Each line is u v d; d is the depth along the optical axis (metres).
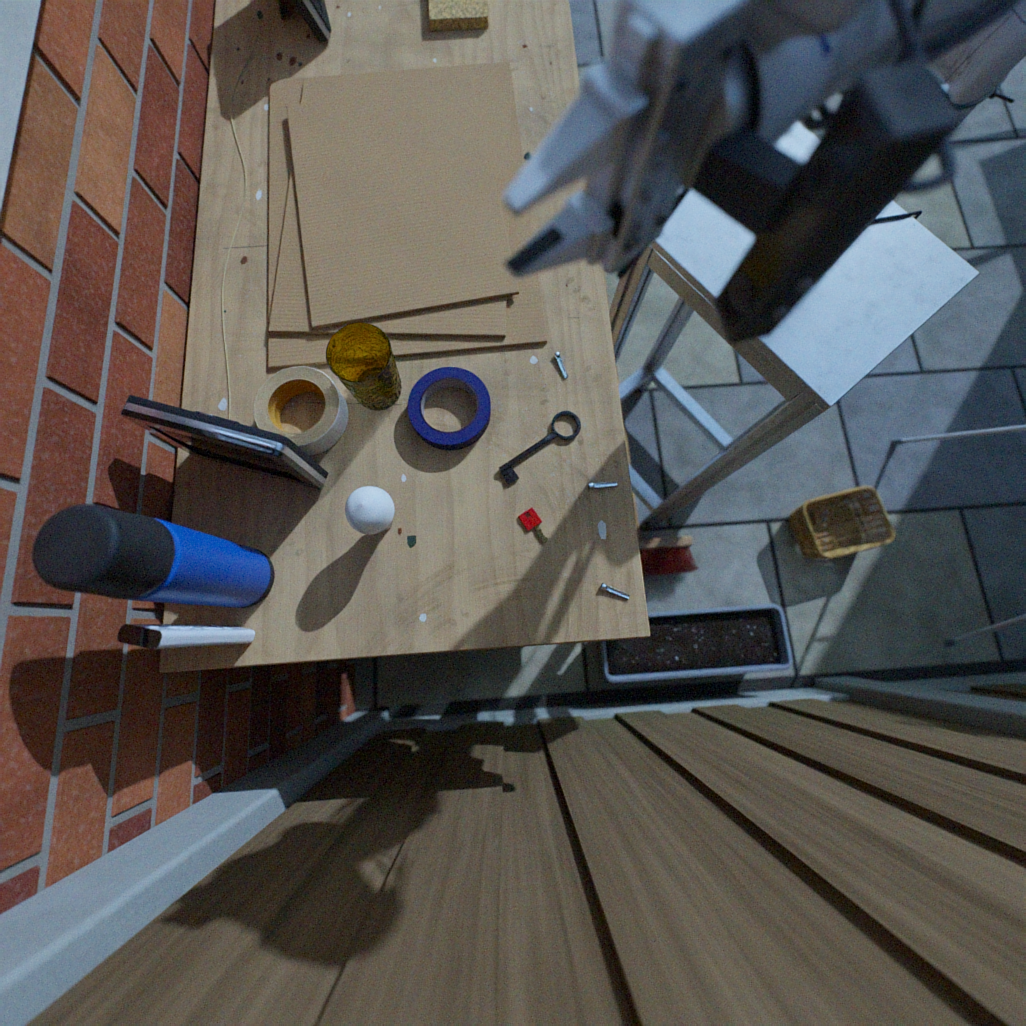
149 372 0.651
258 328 0.722
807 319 0.706
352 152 0.767
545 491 0.668
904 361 1.664
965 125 1.887
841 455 1.590
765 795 0.638
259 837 0.620
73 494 0.522
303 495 0.666
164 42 0.730
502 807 0.694
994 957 0.327
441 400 0.698
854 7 0.176
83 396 0.547
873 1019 0.299
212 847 0.566
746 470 1.577
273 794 0.717
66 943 0.380
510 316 0.720
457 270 0.721
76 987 0.363
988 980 0.308
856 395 1.636
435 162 0.764
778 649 1.335
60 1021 0.330
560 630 0.628
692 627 1.342
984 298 1.719
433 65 0.834
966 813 0.544
